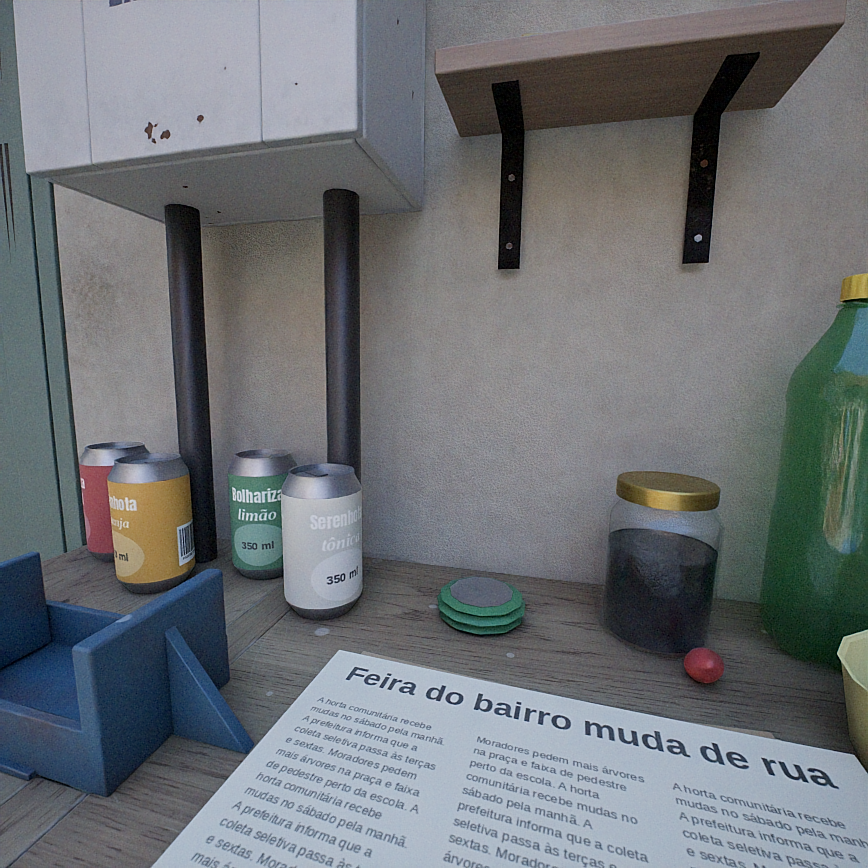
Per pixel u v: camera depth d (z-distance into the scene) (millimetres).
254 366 527
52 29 342
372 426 500
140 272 547
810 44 293
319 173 365
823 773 225
